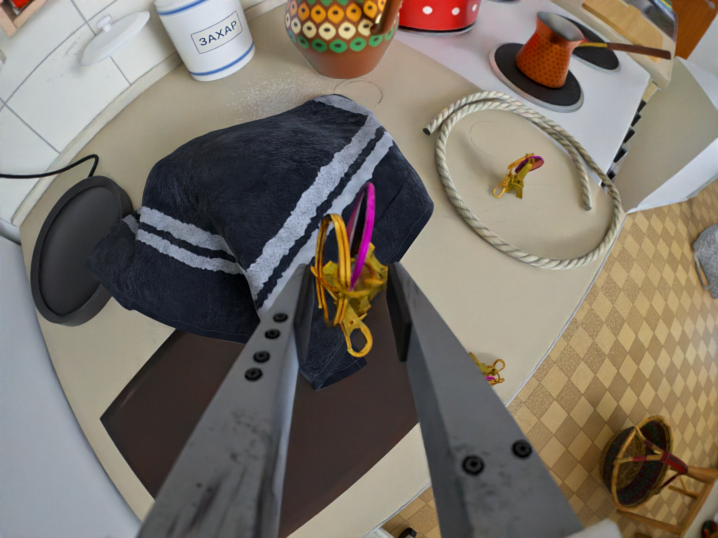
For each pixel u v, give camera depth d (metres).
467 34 0.385
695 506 0.420
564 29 0.282
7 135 0.225
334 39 0.257
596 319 1.047
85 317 0.254
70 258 0.270
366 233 0.069
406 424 0.227
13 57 0.164
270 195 0.235
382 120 0.309
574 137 0.310
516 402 0.989
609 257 1.116
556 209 0.271
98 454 0.223
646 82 0.364
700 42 0.783
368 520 0.205
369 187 0.080
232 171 0.238
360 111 0.277
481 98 0.308
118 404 0.239
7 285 0.247
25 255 0.298
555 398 0.977
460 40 0.379
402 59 0.339
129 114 0.350
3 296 0.231
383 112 0.313
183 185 0.252
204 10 0.247
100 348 0.256
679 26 0.823
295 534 0.203
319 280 0.094
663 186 0.945
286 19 0.263
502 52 0.360
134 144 0.329
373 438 0.225
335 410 0.233
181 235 0.254
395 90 0.322
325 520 0.206
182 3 0.228
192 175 0.247
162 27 0.311
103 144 0.338
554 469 0.895
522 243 0.263
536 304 0.247
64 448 0.197
